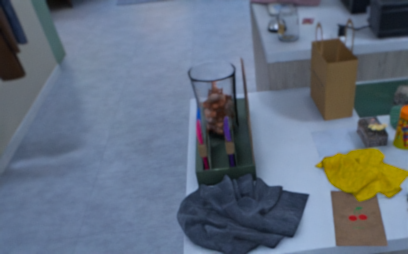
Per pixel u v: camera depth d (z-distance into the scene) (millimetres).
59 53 4035
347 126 1509
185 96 3401
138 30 4603
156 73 3756
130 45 4288
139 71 3806
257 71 2829
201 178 1272
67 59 4103
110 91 3539
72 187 2592
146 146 2888
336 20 1857
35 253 2193
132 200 2469
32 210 2450
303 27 1815
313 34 1749
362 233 1115
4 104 2878
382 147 1401
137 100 3394
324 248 1089
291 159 1379
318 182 1284
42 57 3548
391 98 1640
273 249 1091
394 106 1593
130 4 5316
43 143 2986
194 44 4216
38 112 3332
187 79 3632
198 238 1106
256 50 2666
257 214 1111
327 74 1417
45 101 3466
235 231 1076
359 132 1454
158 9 5113
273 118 1578
